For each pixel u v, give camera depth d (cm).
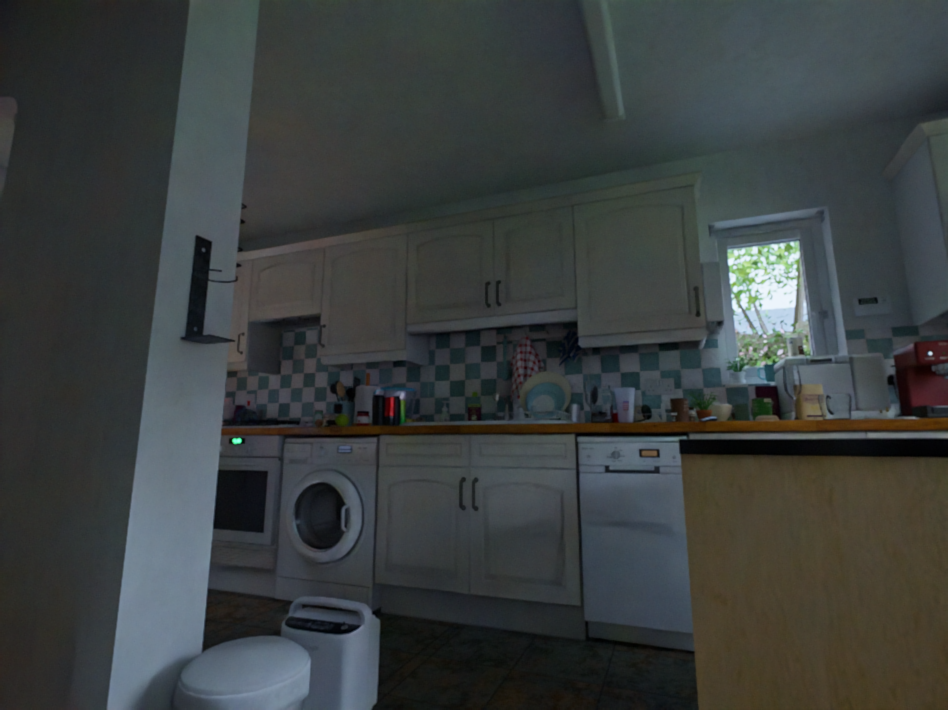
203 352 117.6
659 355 272.1
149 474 103.6
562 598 213.5
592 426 218.9
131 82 139.3
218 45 127.6
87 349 126.8
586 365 285.5
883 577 85.6
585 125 255.2
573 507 218.1
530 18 191.0
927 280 219.2
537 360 293.5
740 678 96.1
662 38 200.4
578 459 219.9
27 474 127.2
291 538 262.9
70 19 156.8
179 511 109.3
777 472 97.1
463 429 240.5
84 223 136.2
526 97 234.6
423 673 183.8
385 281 307.2
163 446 106.8
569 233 269.3
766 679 93.6
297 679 97.4
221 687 90.3
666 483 205.8
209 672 93.2
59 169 145.0
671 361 269.4
